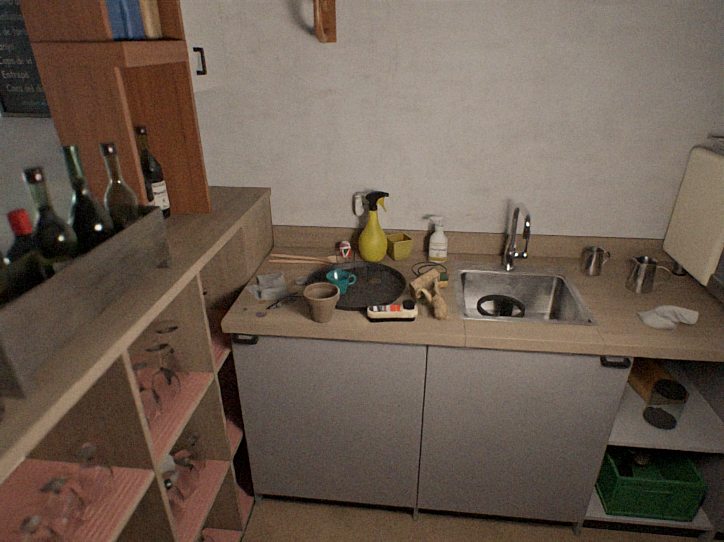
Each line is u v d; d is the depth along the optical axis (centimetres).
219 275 174.7
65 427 111.2
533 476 169.1
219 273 174.3
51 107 121.4
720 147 160.6
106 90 118.0
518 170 180.8
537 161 178.6
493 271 180.8
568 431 158.3
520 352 146.5
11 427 75.3
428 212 192.0
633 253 188.8
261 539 182.4
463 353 148.9
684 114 166.3
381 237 183.4
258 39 169.9
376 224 182.6
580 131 172.3
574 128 172.1
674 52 158.3
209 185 196.7
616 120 169.4
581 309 156.1
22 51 179.8
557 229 189.5
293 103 178.5
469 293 184.7
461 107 172.9
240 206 172.5
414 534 184.1
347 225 198.2
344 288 163.1
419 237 195.3
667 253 176.6
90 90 118.4
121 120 121.0
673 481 167.8
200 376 145.6
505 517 188.7
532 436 160.9
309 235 200.1
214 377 148.3
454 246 195.4
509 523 188.2
